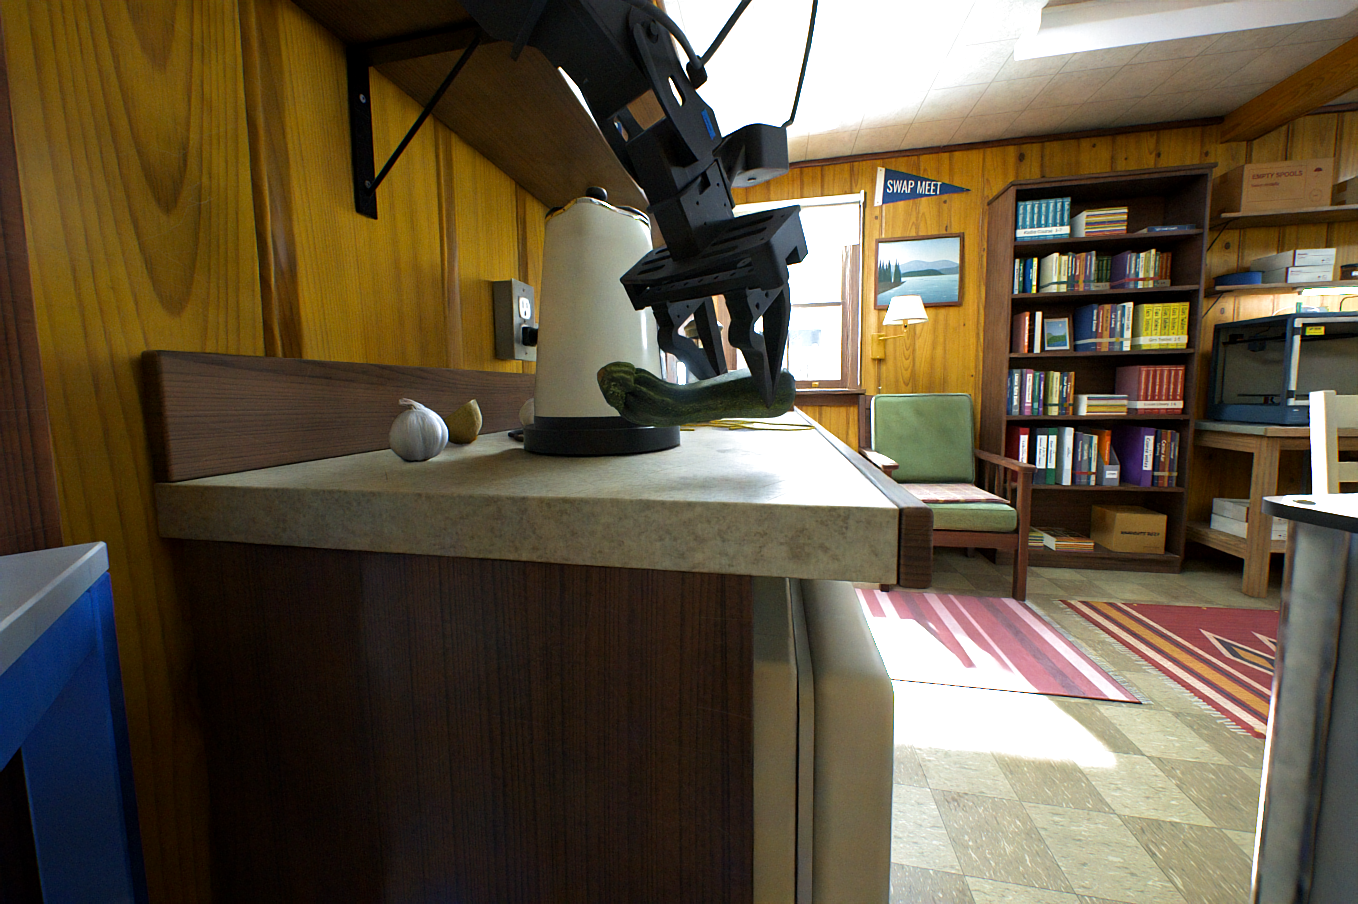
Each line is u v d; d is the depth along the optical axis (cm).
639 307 35.9
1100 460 268.5
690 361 35.9
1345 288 241.6
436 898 31.9
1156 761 131.8
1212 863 103.4
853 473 33.0
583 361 44.3
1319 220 253.9
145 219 33.3
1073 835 110.6
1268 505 34.2
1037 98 245.1
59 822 24.3
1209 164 240.7
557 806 29.3
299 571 31.9
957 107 252.3
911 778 127.8
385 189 54.1
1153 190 263.6
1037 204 261.9
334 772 32.8
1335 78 209.8
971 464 275.9
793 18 190.0
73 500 29.8
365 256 51.5
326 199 46.9
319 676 32.3
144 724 33.3
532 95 57.4
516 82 54.9
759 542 24.9
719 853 27.3
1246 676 168.2
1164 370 255.9
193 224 36.1
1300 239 261.9
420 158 59.4
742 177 33.6
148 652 33.5
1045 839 109.8
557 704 28.7
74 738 24.6
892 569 23.7
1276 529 242.3
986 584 252.4
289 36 43.2
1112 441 284.4
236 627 33.5
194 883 36.2
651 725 27.5
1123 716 150.1
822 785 29.5
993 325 282.8
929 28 196.3
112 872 25.7
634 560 26.5
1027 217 263.4
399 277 56.2
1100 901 96.3
